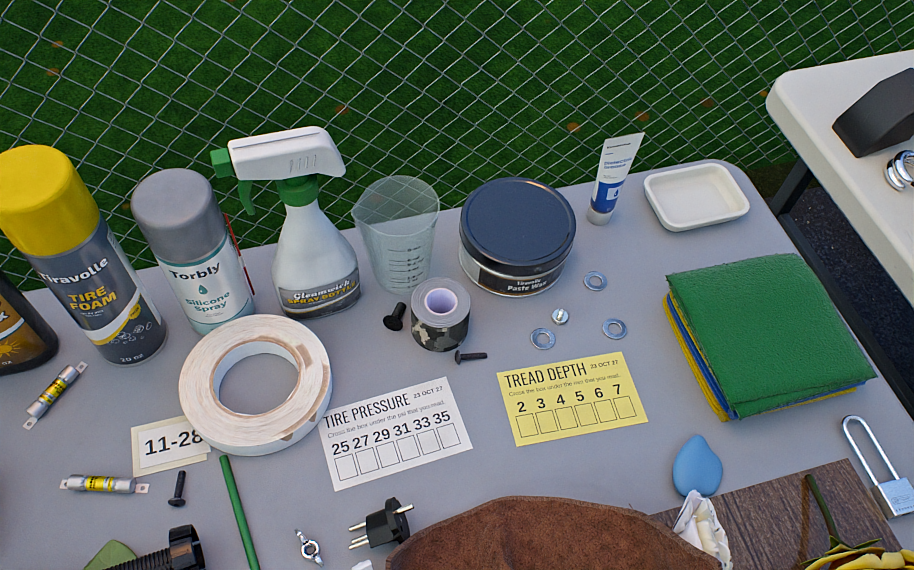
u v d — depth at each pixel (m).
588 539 0.550
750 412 0.632
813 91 0.929
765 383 0.644
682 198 0.814
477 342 0.706
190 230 0.563
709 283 0.698
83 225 0.528
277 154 0.534
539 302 0.734
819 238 1.747
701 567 0.489
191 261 0.592
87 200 0.528
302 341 0.672
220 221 0.594
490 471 0.635
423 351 0.698
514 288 0.721
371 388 0.674
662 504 0.624
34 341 0.645
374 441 0.645
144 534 0.594
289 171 0.552
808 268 0.716
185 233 0.563
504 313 0.726
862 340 1.048
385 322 0.704
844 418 0.666
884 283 1.680
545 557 0.566
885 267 0.818
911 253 0.788
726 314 0.679
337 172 0.571
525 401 0.672
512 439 0.652
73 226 0.519
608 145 0.700
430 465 0.636
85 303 0.583
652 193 0.795
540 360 0.698
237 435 0.617
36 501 0.605
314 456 0.636
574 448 0.649
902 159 0.830
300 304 0.682
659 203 0.809
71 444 0.634
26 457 0.626
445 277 0.686
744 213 0.786
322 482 0.624
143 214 0.556
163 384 0.669
